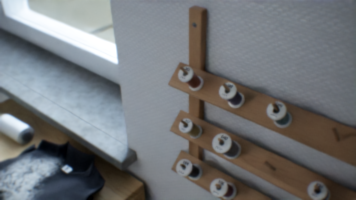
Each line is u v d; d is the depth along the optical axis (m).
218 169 0.727
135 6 0.664
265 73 0.551
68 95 1.097
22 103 1.093
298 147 0.575
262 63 0.546
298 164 0.591
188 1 0.581
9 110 1.174
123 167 0.879
